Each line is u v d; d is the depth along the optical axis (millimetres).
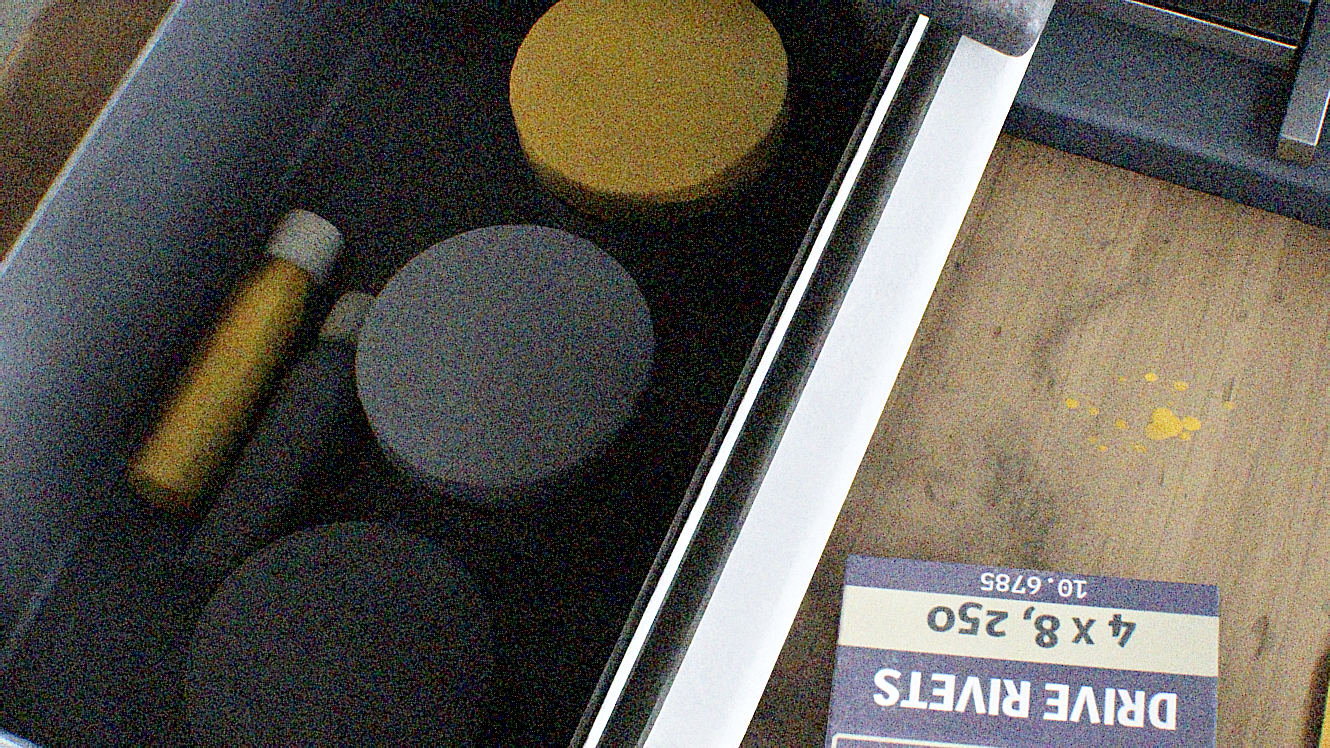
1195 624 542
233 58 614
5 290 535
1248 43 651
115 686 583
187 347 638
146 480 591
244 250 655
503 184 666
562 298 552
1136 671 536
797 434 284
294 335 627
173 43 578
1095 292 646
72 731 576
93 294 580
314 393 602
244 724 495
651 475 583
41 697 581
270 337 617
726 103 583
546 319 549
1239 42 652
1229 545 602
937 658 539
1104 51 661
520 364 542
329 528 520
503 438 532
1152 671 536
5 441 558
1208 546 602
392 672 501
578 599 594
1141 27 664
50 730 576
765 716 580
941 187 305
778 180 616
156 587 598
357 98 685
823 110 664
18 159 681
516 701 556
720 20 598
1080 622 543
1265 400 626
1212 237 655
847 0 611
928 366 634
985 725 530
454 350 545
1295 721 575
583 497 551
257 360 613
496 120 679
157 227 603
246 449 599
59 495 595
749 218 607
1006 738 528
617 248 600
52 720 577
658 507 602
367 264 652
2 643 586
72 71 699
